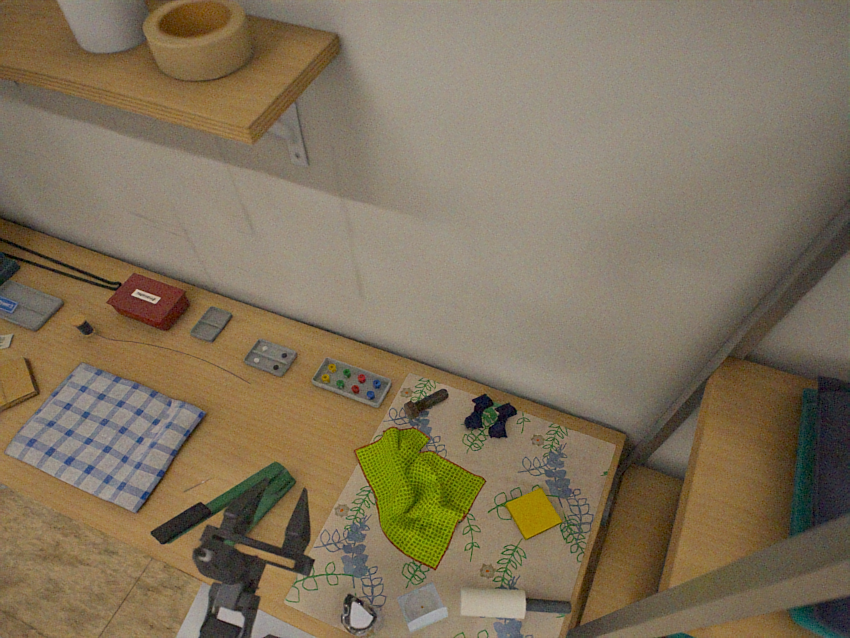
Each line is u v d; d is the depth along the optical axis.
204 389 0.992
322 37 0.535
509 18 0.467
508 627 0.781
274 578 0.822
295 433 0.943
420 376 0.995
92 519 0.873
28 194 1.096
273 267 0.952
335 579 0.819
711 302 0.634
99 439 0.939
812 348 0.632
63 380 1.008
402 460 0.885
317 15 0.534
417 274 0.809
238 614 0.876
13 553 1.763
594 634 0.734
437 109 0.566
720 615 0.446
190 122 0.490
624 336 0.742
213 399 0.981
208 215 0.898
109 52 0.527
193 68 0.491
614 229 0.603
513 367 0.915
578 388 0.890
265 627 0.866
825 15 0.380
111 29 0.511
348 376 0.988
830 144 0.451
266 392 0.986
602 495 0.878
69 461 0.918
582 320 0.749
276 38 0.536
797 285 0.557
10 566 1.742
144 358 1.029
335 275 0.897
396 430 0.910
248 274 1.007
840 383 0.597
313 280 0.936
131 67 0.515
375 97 0.584
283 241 0.874
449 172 0.628
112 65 0.518
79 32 0.514
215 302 1.094
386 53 0.538
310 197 0.760
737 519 0.571
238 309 1.084
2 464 0.925
